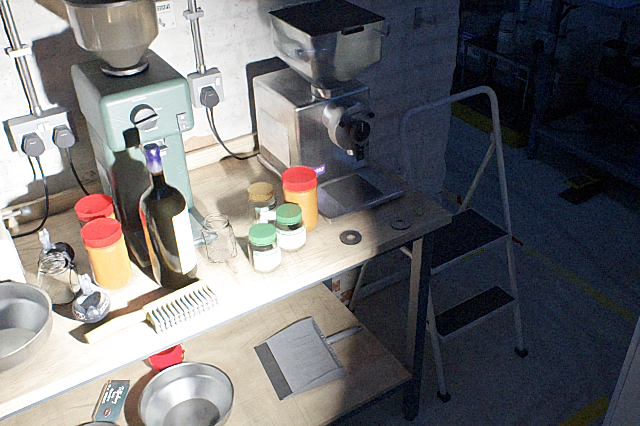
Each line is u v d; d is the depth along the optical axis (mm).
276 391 2006
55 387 1290
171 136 1560
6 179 1680
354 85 1723
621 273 2769
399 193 1748
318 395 1990
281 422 1913
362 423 2189
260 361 2108
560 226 3053
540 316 2574
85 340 1374
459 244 2187
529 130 3617
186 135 1903
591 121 3468
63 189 1777
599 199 3224
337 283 2577
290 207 1575
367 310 2632
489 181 3389
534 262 2845
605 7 2830
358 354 2120
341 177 1815
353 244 1611
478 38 3861
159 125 1426
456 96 2014
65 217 1750
